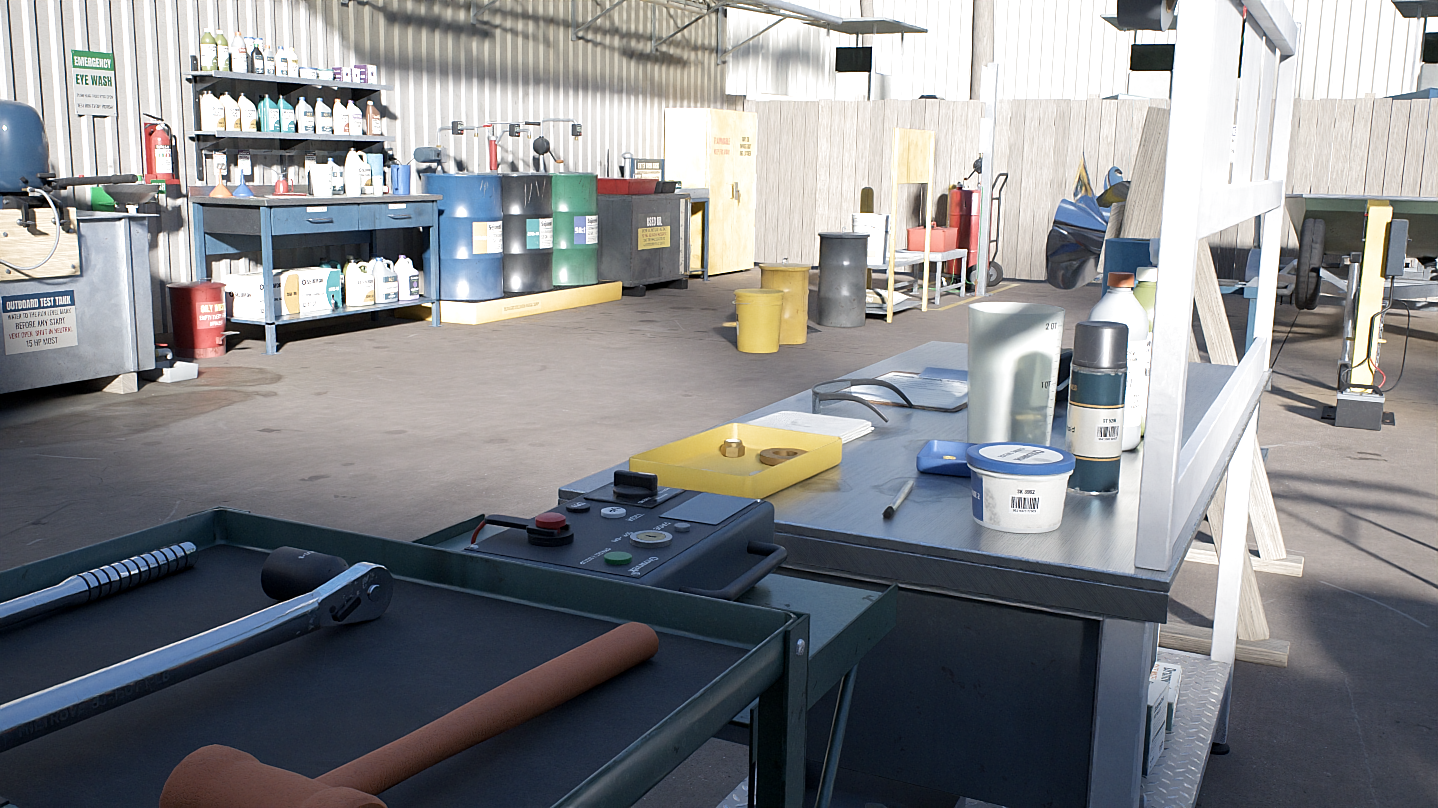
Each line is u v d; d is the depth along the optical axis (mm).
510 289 9806
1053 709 1373
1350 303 6966
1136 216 3129
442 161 9388
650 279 11231
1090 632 1343
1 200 5768
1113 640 1298
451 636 904
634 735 755
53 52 6867
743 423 1864
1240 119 1816
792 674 857
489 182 9194
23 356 5797
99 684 734
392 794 680
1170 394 1244
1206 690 2494
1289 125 2443
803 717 883
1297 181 11772
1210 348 3852
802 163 13861
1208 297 3833
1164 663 2480
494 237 9300
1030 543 1359
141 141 7421
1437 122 11217
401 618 936
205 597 972
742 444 1711
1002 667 1391
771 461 1655
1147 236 3125
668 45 12792
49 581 963
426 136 9630
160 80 7497
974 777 1425
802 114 13777
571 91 11305
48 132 6895
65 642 879
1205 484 1625
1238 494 2579
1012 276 13050
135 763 709
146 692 761
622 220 10897
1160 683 2206
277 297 7835
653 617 924
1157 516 1266
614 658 821
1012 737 1398
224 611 943
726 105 13996
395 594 987
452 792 684
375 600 927
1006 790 1411
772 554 1118
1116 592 1271
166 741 736
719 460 1685
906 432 1900
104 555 1004
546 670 777
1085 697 1356
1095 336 1527
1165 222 1222
